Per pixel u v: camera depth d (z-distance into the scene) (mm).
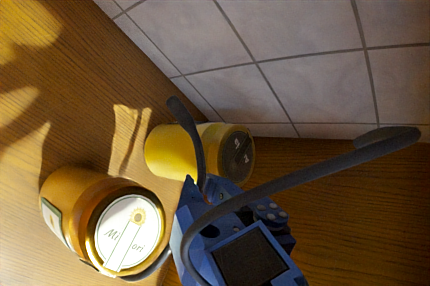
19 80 197
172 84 337
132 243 169
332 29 181
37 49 206
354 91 228
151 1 222
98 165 263
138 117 300
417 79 183
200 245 121
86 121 251
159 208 187
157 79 318
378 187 250
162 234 190
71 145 240
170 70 315
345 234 245
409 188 230
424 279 180
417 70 176
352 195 262
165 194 336
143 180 309
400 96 207
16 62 193
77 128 244
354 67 204
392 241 215
